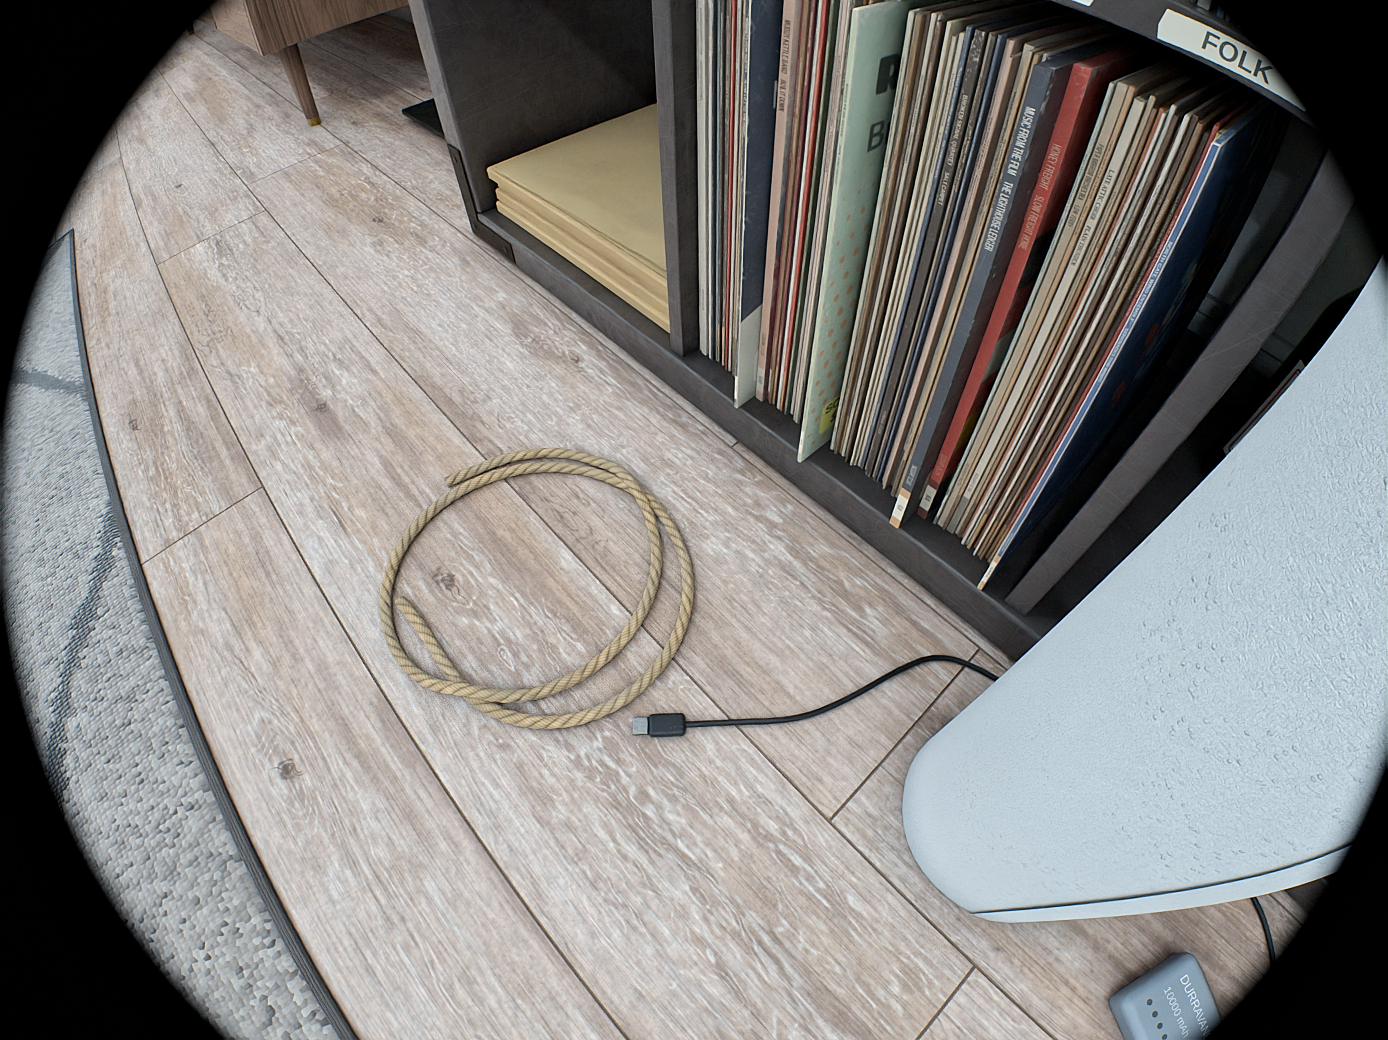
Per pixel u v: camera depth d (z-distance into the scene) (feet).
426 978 1.121
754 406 1.789
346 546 1.691
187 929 1.107
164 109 3.876
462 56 1.940
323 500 1.780
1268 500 0.432
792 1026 1.091
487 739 1.401
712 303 1.727
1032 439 1.211
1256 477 0.454
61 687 1.393
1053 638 0.812
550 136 2.370
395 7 3.003
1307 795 0.413
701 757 1.386
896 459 1.539
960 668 1.508
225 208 2.810
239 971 1.075
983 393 1.262
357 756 1.368
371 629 1.551
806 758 1.386
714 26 1.162
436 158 3.006
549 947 1.165
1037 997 1.104
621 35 2.281
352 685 1.465
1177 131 0.725
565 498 1.791
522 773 1.360
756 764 1.379
